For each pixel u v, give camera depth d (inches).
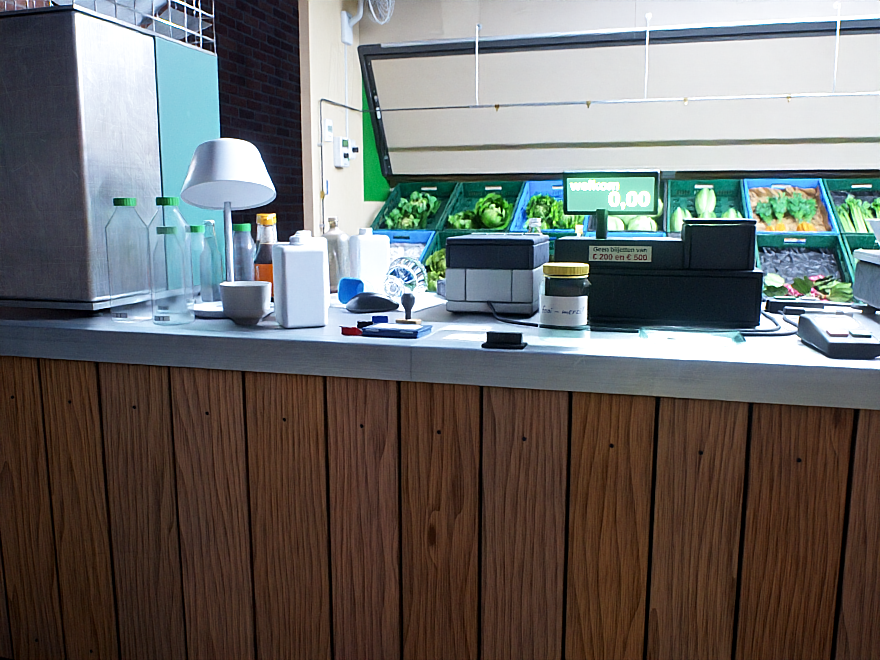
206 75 76.05
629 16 151.06
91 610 61.69
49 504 61.24
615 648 49.89
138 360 56.11
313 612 55.81
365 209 174.86
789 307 62.15
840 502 44.73
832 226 147.23
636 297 58.50
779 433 45.10
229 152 61.59
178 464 57.11
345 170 162.70
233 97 209.50
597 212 60.54
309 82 144.69
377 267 75.23
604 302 59.22
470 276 63.66
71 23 58.63
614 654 49.97
